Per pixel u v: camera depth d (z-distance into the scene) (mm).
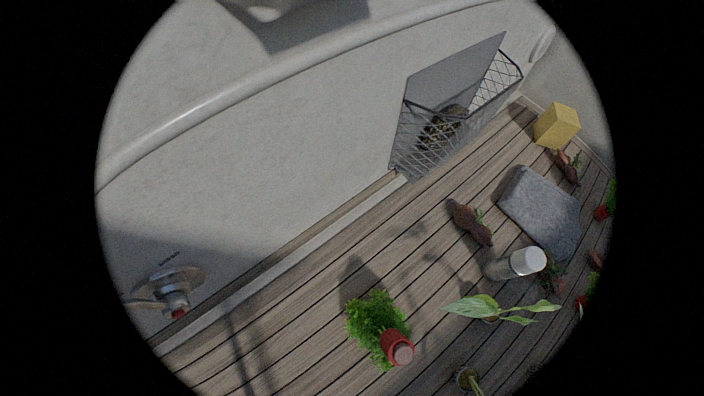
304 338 474
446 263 549
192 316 445
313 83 234
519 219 571
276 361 451
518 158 697
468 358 448
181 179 211
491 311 346
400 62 296
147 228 221
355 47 226
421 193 641
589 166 684
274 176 304
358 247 570
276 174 304
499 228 588
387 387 427
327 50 207
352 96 287
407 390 423
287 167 308
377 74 286
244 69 177
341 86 262
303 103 245
